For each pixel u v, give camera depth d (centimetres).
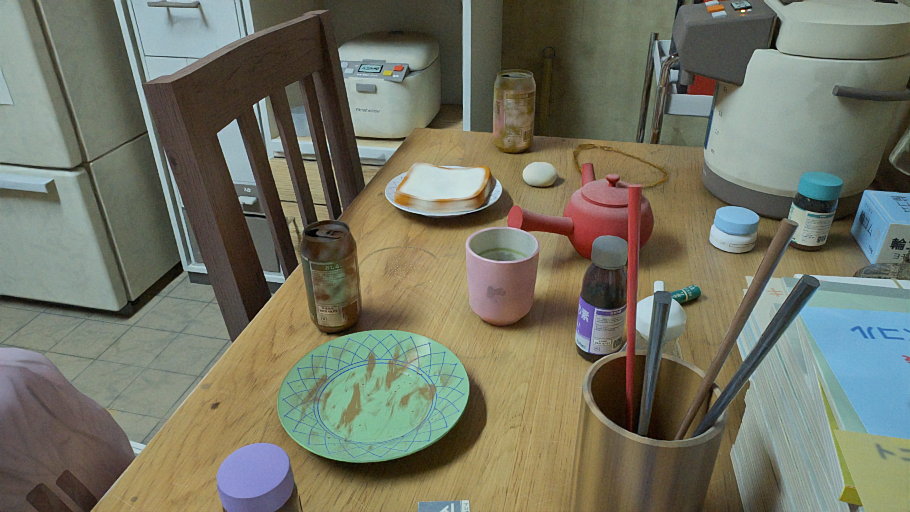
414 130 115.8
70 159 159.6
